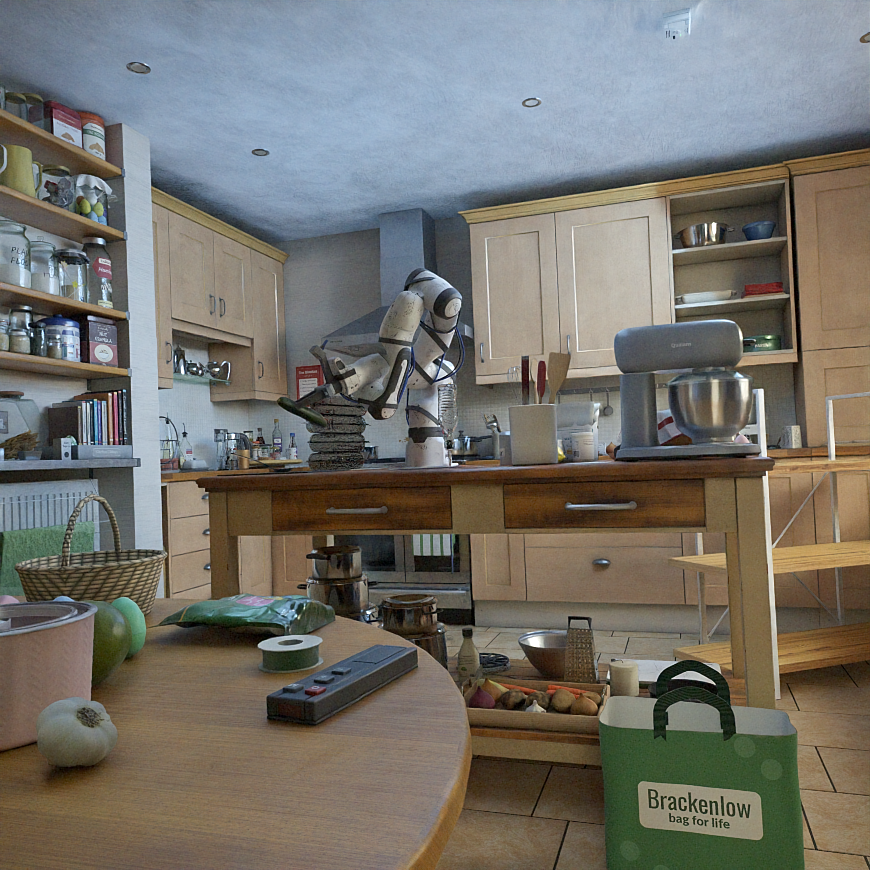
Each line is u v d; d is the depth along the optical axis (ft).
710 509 6.105
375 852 1.193
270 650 2.247
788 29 9.292
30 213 9.743
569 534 13.047
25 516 9.462
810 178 12.690
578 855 5.789
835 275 12.571
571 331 13.953
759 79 10.503
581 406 7.609
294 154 12.348
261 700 1.983
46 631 1.753
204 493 12.881
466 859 5.789
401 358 7.997
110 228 10.661
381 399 8.093
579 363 13.899
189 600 3.534
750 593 5.986
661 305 13.467
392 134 11.736
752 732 5.703
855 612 11.799
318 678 1.925
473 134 11.852
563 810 6.516
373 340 14.587
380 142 12.011
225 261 14.808
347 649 2.484
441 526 6.799
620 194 13.647
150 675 2.272
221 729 1.778
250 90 10.214
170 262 13.159
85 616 1.856
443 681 2.085
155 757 1.625
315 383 16.587
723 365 6.219
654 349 6.342
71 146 10.055
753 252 13.644
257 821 1.313
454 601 13.661
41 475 10.221
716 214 14.198
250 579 14.106
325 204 14.768
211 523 7.528
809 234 12.680
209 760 1.594
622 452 6.335
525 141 12.195
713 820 5.184
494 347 14.425
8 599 2.646
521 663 8.727
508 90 10.487
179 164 12.589
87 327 10.388
